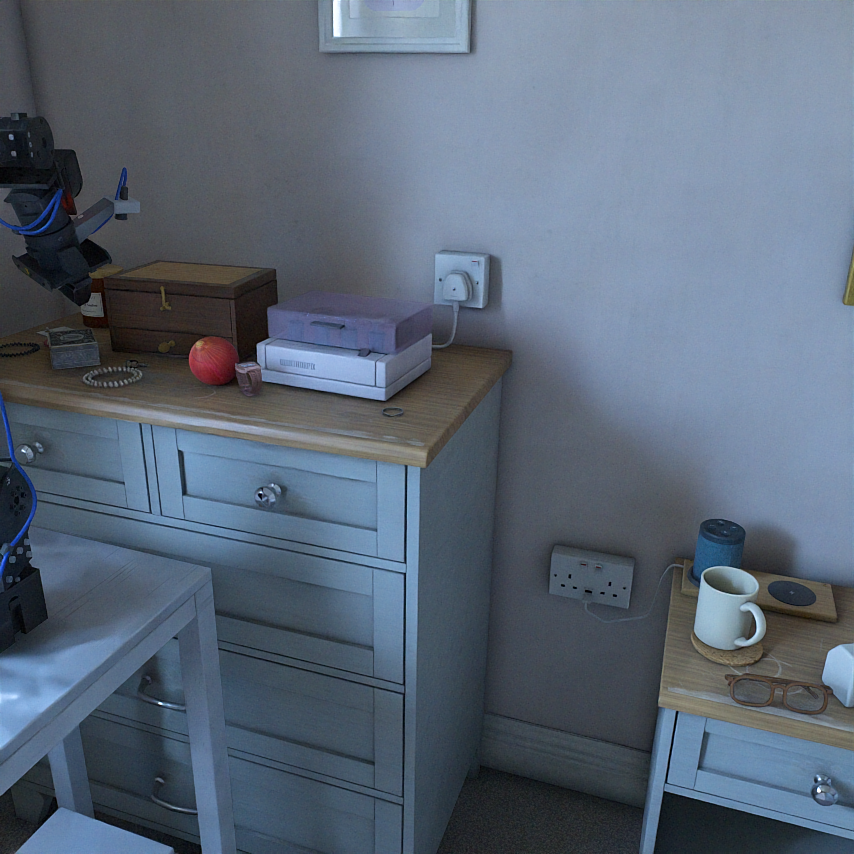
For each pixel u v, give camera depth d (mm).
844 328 1253
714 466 1392
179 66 1456
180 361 1333
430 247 1421
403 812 1282
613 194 1294
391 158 1390
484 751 1751
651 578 1502
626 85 1235
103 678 904
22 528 887
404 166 1387
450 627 1323
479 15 1268
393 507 1082
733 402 1345
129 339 1358
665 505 1445
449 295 1374
